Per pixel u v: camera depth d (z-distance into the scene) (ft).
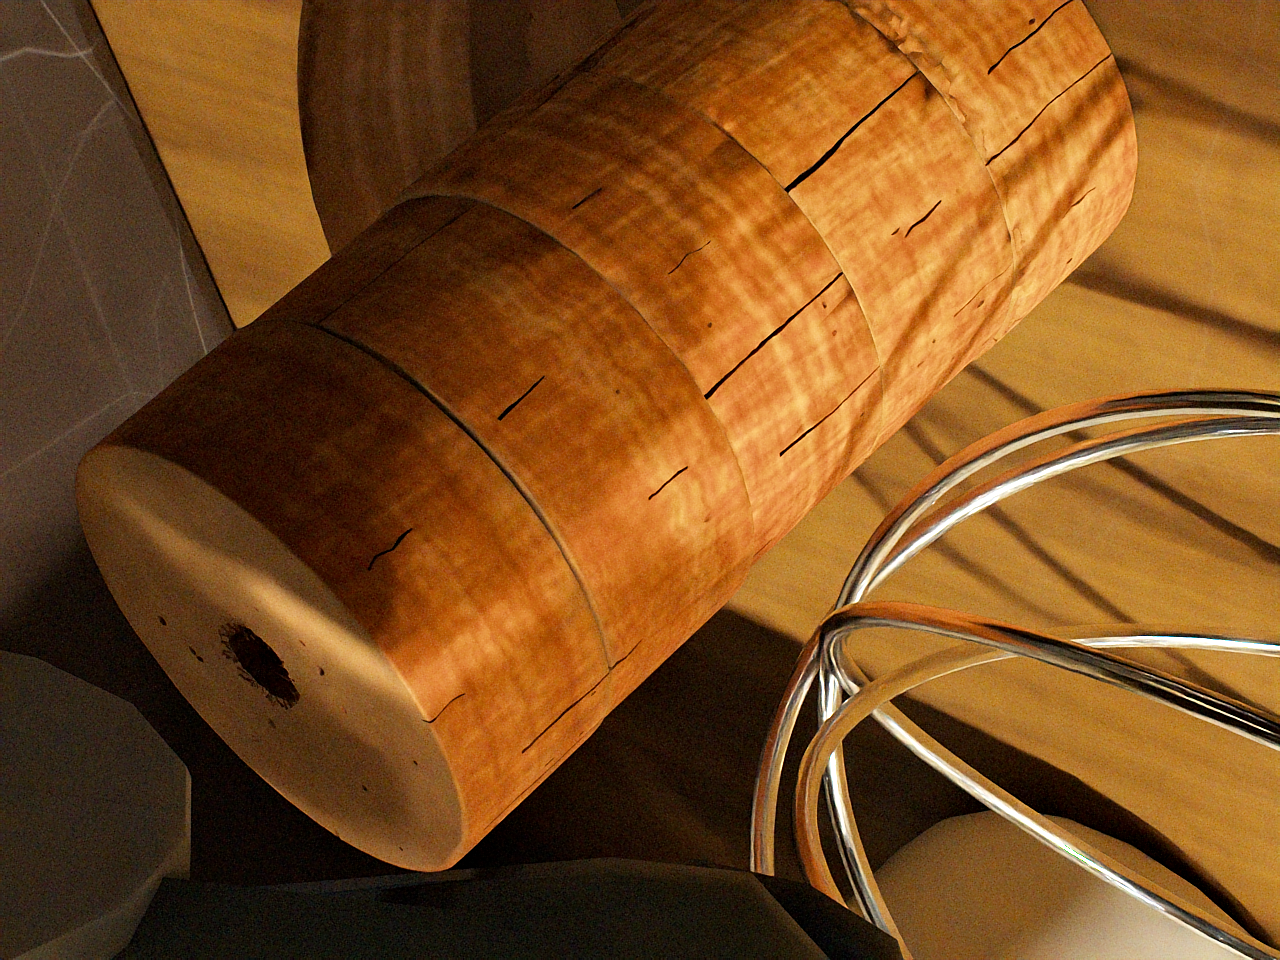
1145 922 0.880
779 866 1.068
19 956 0.340
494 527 0.633
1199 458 0.789
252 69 0.980
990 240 0.706
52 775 0.373
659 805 1.100
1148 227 0.750
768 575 0.959
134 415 0.659
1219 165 0.721
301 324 0.655
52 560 1.057
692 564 0.666
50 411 1.042
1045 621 0.877
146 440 0.640
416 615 0.623
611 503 0.647
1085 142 0.719
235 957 0.351
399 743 0.643
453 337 0.646
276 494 0.624
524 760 0.650
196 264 1.069
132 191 1.042
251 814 1.143
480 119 0.749
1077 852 0.777
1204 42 0.701
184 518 0.645
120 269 1.047
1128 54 0.719
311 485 0.625
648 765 1.087
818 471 0.693
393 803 0.666
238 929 0.354
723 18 0.700
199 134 1.027
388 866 1.195
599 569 0.647
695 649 1.017
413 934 0.354
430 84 0.749
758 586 0.967
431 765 0.639
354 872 1.184
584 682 0.653
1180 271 0.752
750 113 0.682
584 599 0.645
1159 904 0.779
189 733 1.115
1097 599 0.854
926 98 0.695
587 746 1.109
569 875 0.370
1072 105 0.715
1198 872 0.902
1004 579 0.878
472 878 0.374
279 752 0.692
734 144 0.678
